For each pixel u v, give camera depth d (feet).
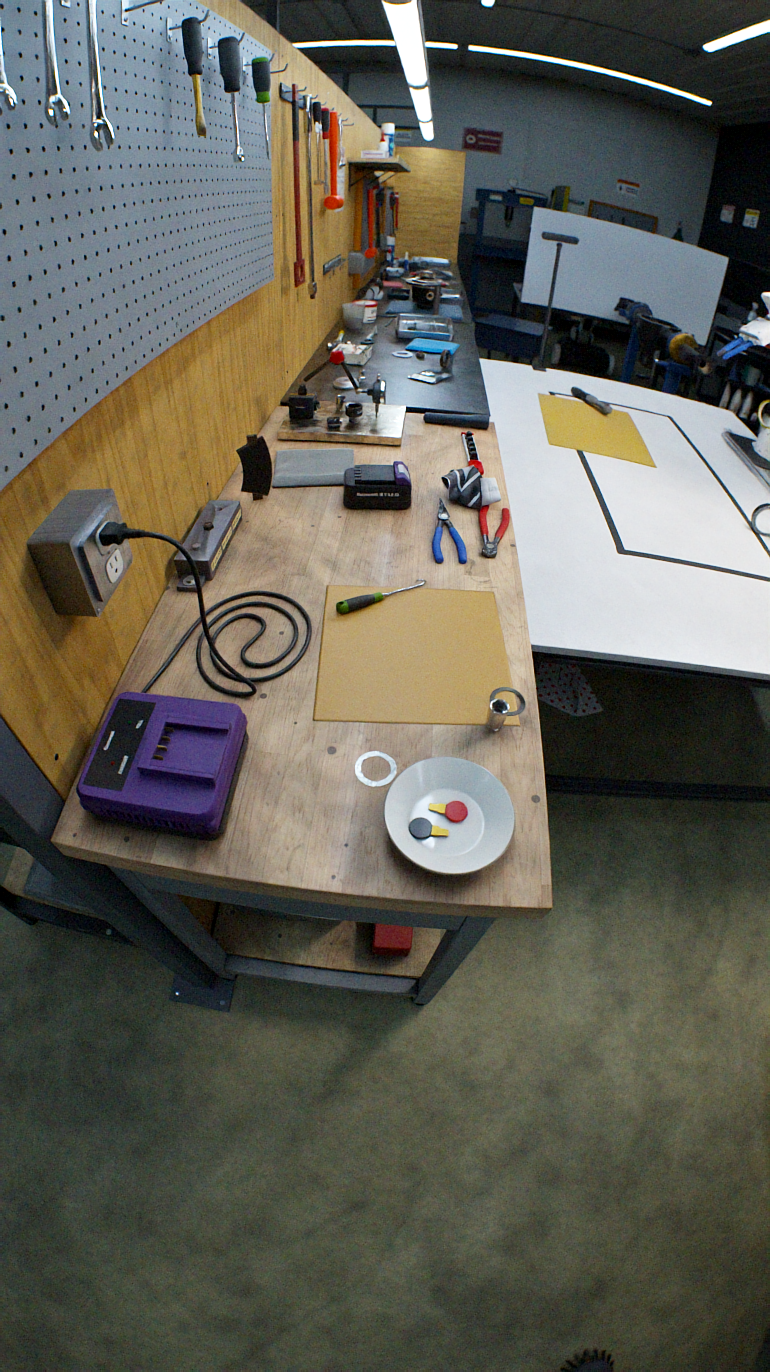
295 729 2.233
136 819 1.826
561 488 4.702
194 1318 2.226
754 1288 2.105
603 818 5.265
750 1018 3.850
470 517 3.277
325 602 2.723
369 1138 3.381
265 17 7.058
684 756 5.766
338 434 3.827
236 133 1.808
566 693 6.298
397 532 3.135
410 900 1.801
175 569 2.882
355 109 4.948
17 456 1.345
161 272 1.876
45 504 1.640
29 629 1.662
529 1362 2.010
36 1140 3.021
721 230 13.289
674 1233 2.655
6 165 0.834
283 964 3.854
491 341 10.285
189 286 2.169
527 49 8.692
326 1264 2.666
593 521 4.372
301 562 2.926
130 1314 2.150
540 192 15.026
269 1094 3.572
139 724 1.964
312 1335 2.228
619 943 4.430
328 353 5.443
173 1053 3.713
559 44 7.798
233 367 3.208
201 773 1.789
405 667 2.465
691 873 4.851
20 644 1.619
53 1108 3.238
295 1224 2.880
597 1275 2.504
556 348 14.381
